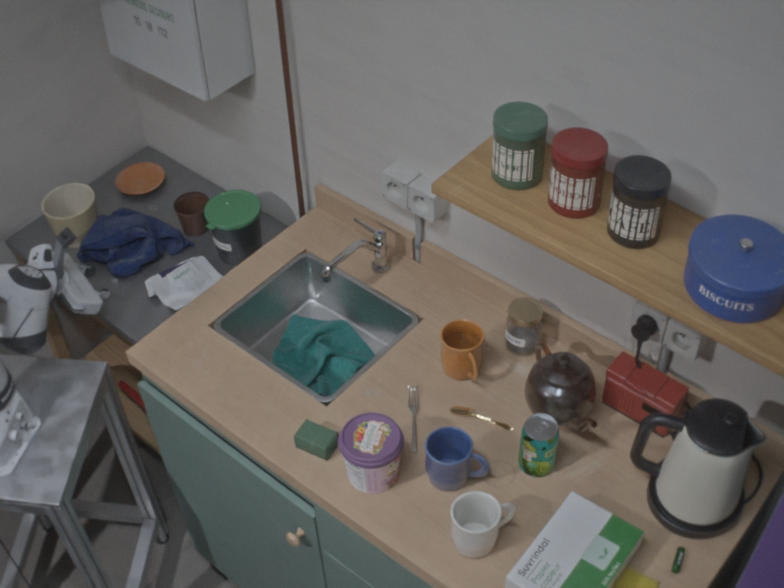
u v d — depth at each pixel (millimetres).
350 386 1978
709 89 1472
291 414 1934
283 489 1934
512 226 1625
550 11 1596
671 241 1582
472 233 2066
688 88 1499
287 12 2051
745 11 1349
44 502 1980
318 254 2247
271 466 1872
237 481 2057
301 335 2261
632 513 1744
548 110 1728
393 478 1790
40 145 2512
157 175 2679
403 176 2059
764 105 1419
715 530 1681
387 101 2005
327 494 1801
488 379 1978
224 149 2537
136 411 2812
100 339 3030
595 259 1559
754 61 1387
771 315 1453
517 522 1744
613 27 1529
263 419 1927
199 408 1954
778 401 1738
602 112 1647
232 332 2166
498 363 2006
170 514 2821
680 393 1805
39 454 2067
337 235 2289
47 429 2115
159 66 2214
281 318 2291
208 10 2044
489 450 1857
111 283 2398
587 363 1996
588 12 1545
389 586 1836
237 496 2115
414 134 2009
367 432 1760
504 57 1725
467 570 1680
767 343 1421
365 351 2218
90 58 2510
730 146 1506
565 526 1676
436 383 1976
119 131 2711
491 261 2077
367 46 1948
